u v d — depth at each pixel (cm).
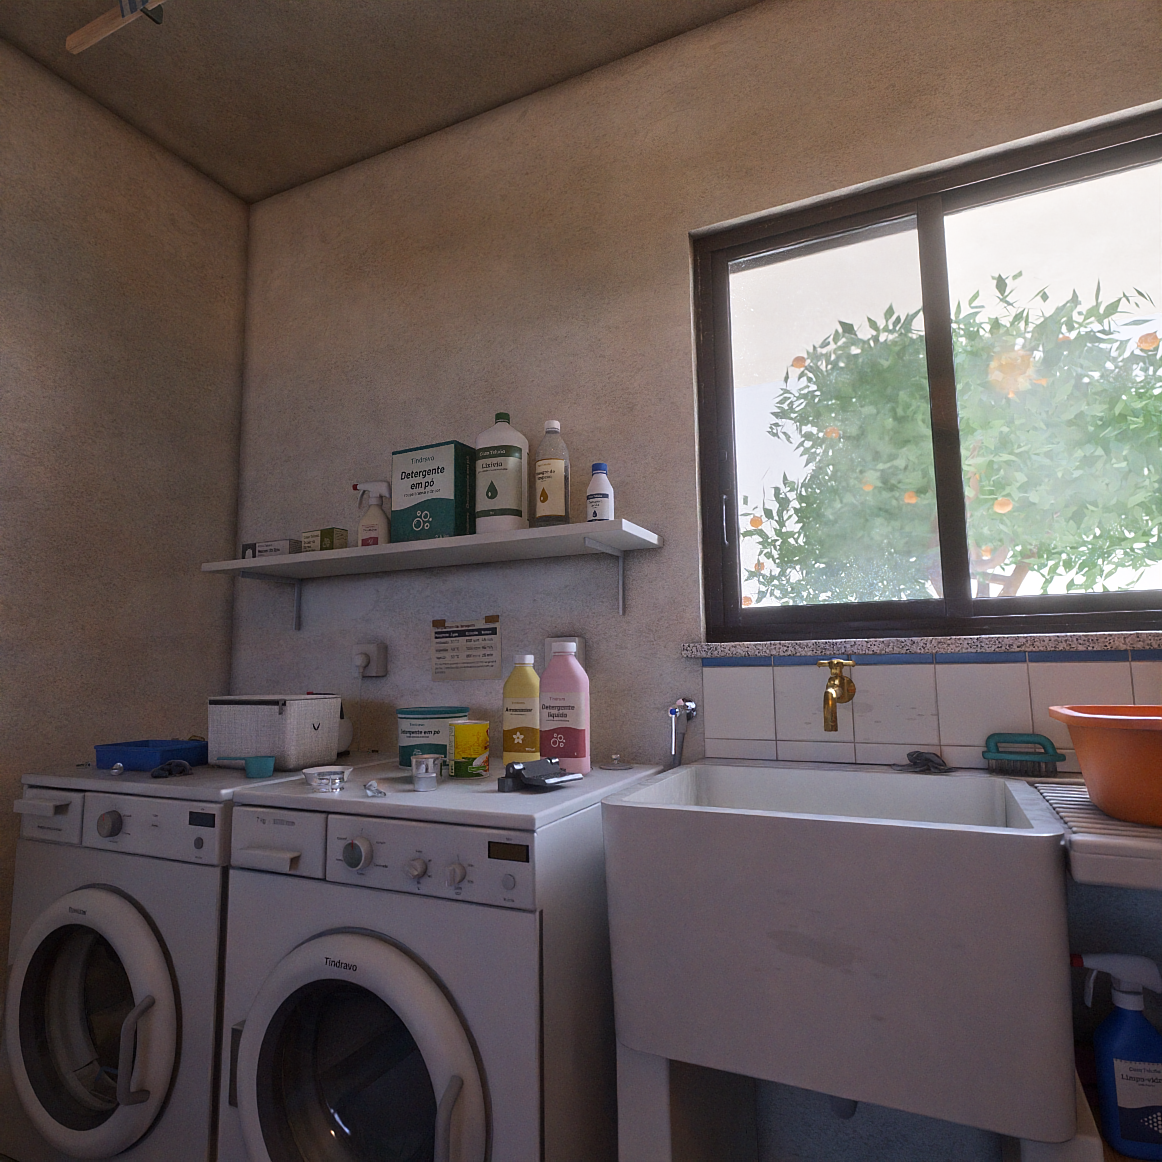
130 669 191.3
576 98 185.6
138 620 194.0
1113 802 91.1
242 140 207.3
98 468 187.1
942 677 136.7
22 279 173.9
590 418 174.7
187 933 127.2
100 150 192.9
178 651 203.8
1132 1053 94.2
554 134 187.4
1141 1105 93.4
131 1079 123.6
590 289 178.3
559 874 106.5
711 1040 95.3
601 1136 113.6
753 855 94.5
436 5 166.1
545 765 127.2
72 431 181.9
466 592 185.1
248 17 168.6
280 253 227.4
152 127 202.0
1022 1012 81.0
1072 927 124.9
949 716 135.6
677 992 97.6
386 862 110.8
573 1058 106.9
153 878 132.3
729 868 95.7
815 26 160.4
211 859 126.0
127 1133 123.0
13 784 165.6
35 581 172.3
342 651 200.7
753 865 94.4
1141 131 135.4
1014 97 141.8
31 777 150.7
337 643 201.8
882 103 152.5
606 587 168.5
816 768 135.9
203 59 179.9
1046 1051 80.1
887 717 140.1
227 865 127.3
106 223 193.1
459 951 104.3
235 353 227.2
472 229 195.8
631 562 166.5
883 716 140.4
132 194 200.1
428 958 106.4
